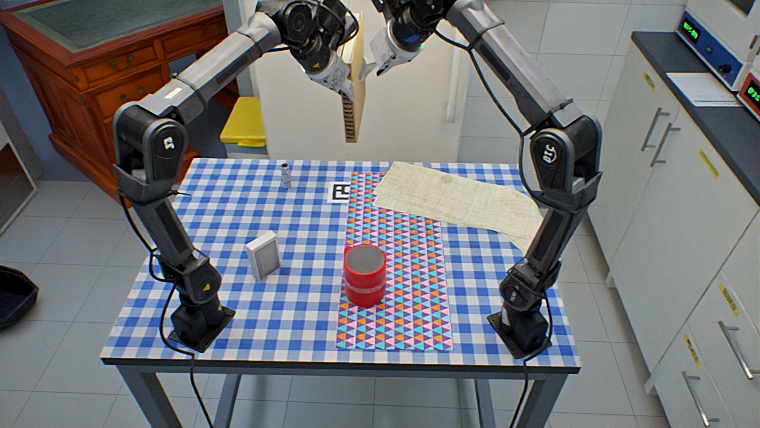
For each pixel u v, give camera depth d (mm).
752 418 1303
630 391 1877
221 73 740
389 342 952
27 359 1940
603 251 2244
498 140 2369
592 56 2090
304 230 1171
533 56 2099
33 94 3383
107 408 1802
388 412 1805
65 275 2246
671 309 1692
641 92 1948
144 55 2307
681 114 1672
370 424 1772
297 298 1027
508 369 932
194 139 3026
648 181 1872
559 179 698
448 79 1459
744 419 1332
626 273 2020
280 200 1246
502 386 1885
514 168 1354
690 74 1748
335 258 1108
